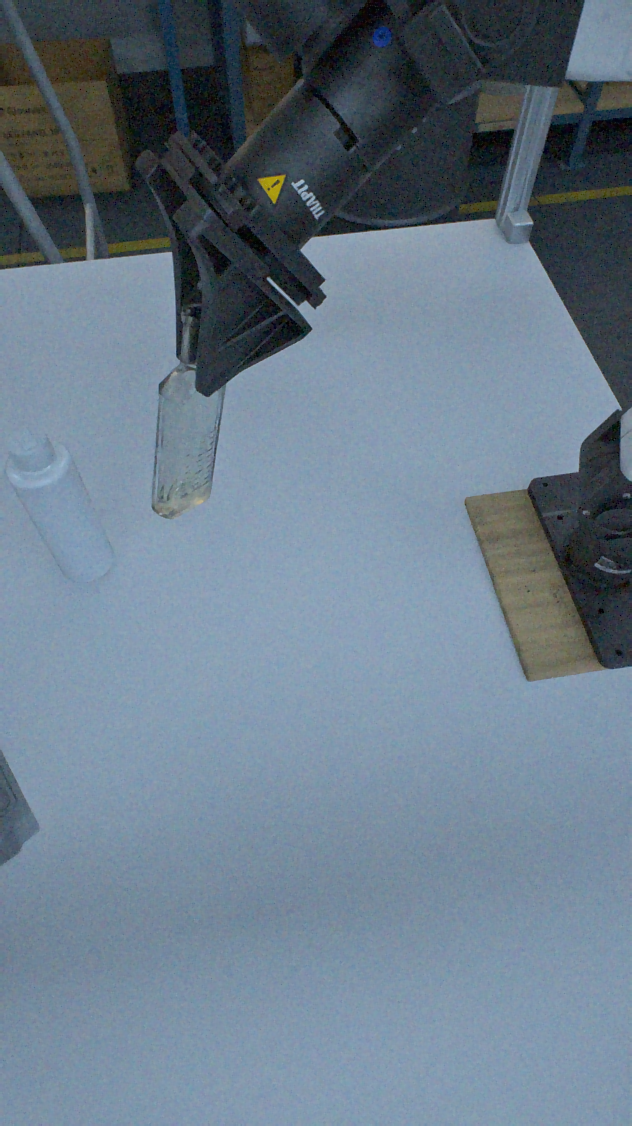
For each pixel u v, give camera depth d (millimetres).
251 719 573
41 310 852
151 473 714
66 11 2431
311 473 712
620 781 545
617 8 282
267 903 500
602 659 581
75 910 499
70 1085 445
